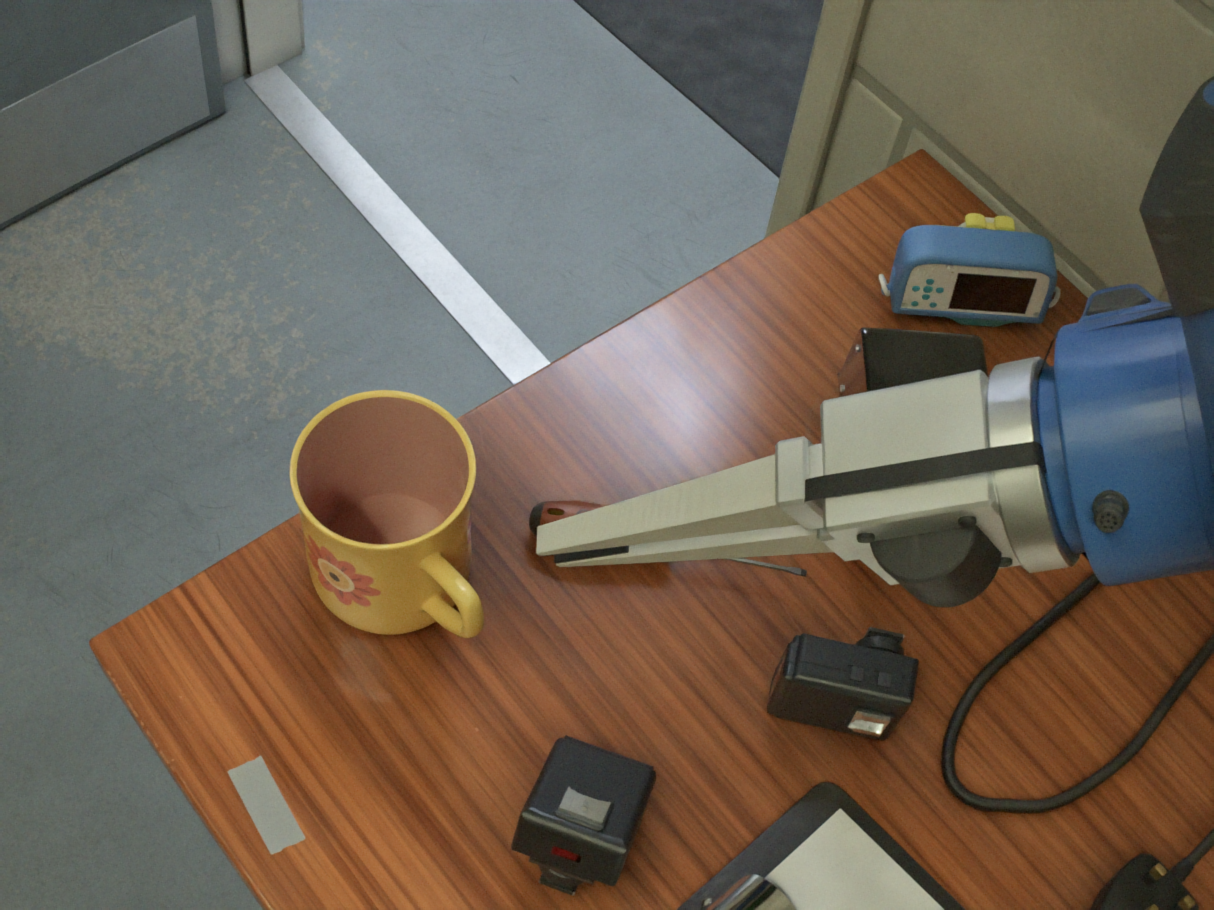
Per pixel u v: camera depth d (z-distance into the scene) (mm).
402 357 1953
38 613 1707
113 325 1944
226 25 2114
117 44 1914
